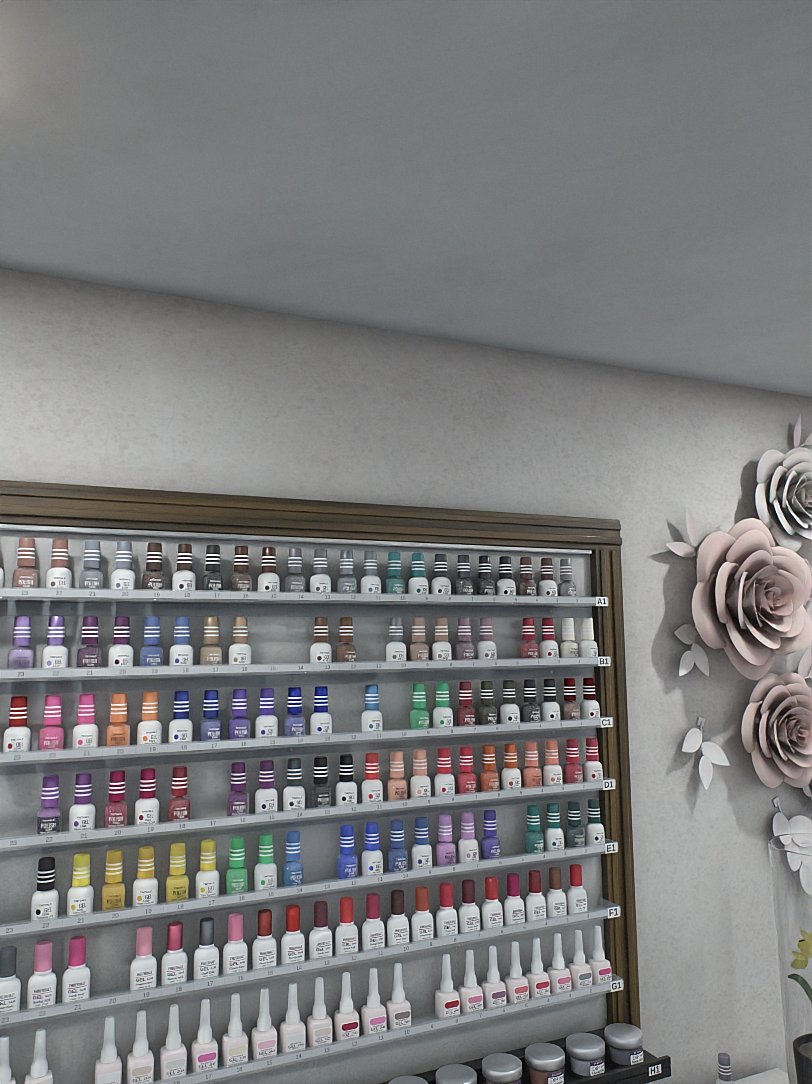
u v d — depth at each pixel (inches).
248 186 34.24
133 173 33.21
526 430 53.45
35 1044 37.10
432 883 46.89
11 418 40.81
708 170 33.42
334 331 48.60
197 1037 39.96
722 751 56.18
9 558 39.78
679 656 56.57
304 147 31.59
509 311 47.49
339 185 34.23
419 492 49.72
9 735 37.71
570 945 50.13
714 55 26.84
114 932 39.83
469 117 29.88
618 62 27.12
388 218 36.94
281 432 46.54
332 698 45.68
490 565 49.51
